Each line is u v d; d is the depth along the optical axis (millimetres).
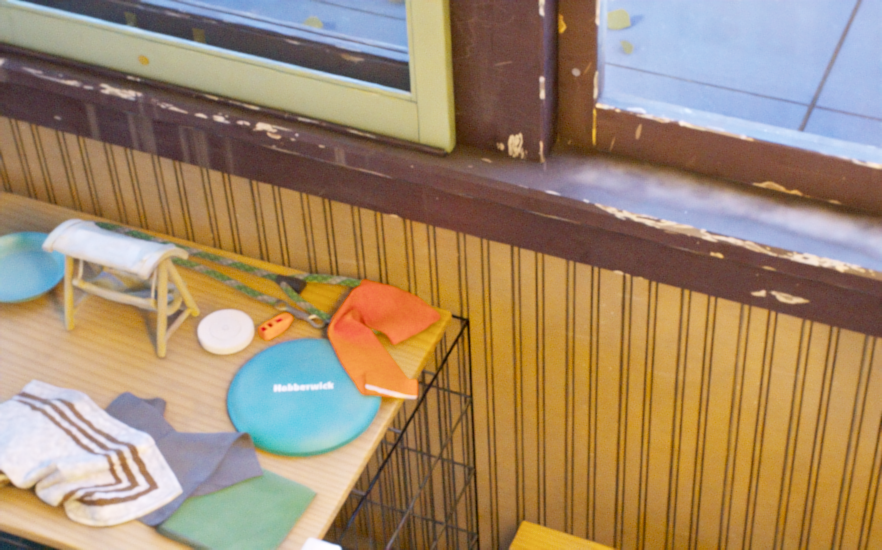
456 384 2711
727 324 2403
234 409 2371
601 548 2659
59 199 2805
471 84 2306
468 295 2570
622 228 2281
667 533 2754
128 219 2770
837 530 2582
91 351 2490
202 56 2437
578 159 2349
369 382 2380
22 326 2532
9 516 2276
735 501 2629
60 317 2543
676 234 2251
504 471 2803
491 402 2707
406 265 2583
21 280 2596
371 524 3044
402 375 2426
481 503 2881
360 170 2456
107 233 2469
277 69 2399
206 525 2238
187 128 2551
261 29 2375
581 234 2375
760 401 2476
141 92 2492
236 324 2495
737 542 2688
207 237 2721
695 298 2395
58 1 2578
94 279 2500
